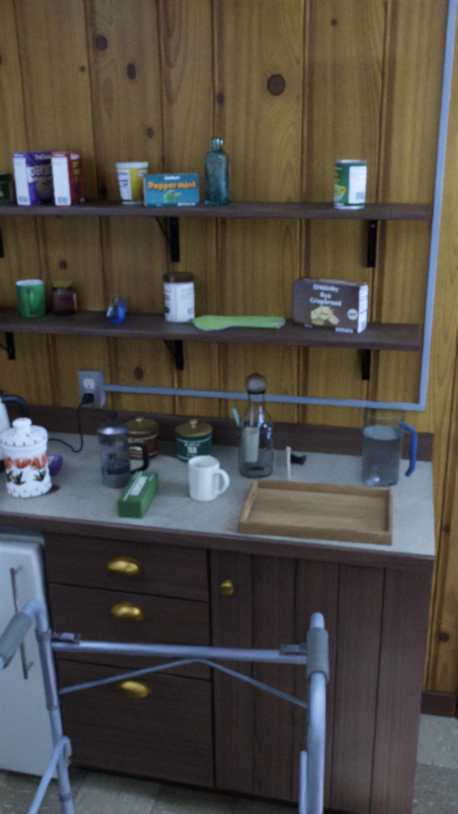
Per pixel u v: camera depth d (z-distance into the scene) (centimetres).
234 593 188.7
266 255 212.7
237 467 218.3
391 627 182.0
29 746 219.8
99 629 201.9
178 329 206.6
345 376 219.4
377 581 178.7
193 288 214.6
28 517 192.1
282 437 227.8
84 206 200.6
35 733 217.5
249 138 203.2
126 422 227.8
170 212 192.7
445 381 213.5
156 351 229.8
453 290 204.7
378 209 185.0
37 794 162.6
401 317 210.2
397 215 180.9
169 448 231.7
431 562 171.5
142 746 212.5
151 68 202.7
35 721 215.9
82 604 200.4
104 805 218.3
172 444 234.6
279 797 207.7
